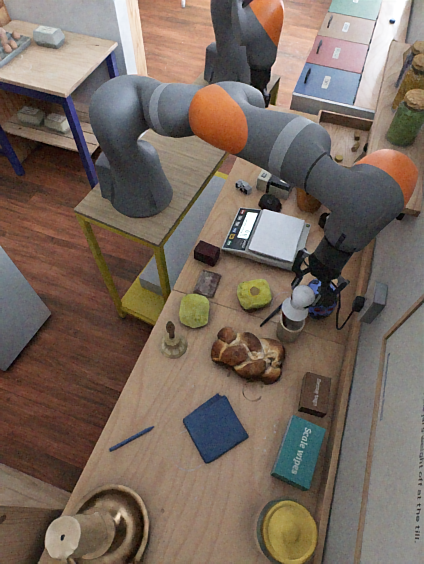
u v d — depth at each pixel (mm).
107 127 1100
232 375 1100
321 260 839
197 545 882
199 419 1022
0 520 694
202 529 899
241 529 901
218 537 892
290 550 715
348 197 696
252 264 1311
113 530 759
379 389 773
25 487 1308
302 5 4367
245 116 801
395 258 993
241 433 1004
